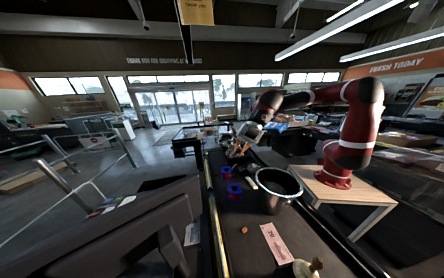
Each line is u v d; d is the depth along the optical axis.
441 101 3.245
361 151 0.486
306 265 0.363
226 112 6.824
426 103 3.461
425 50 4.677
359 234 0.791
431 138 1.102
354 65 6.788
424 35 1.802
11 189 1.852
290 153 2.351
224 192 0.726
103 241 0.207
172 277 0.310
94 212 0.535
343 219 1.183
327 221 0.511
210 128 2.182
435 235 0.691
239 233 0.502
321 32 1.586
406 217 0.786
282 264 0.399
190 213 0.355
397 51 5.322
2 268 0.151
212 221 0.535
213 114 6.719
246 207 0.619
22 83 4.440
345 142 0.516
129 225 0.231
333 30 1.454
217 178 0.858
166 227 0.294
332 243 0.452
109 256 0.230
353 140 0.488
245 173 0.898
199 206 0.413
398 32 5.228
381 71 5.802
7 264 0.154
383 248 0.916
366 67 6.280
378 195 0.668
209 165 0.995
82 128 3.811
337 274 0.374
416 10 0.928
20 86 4.377
